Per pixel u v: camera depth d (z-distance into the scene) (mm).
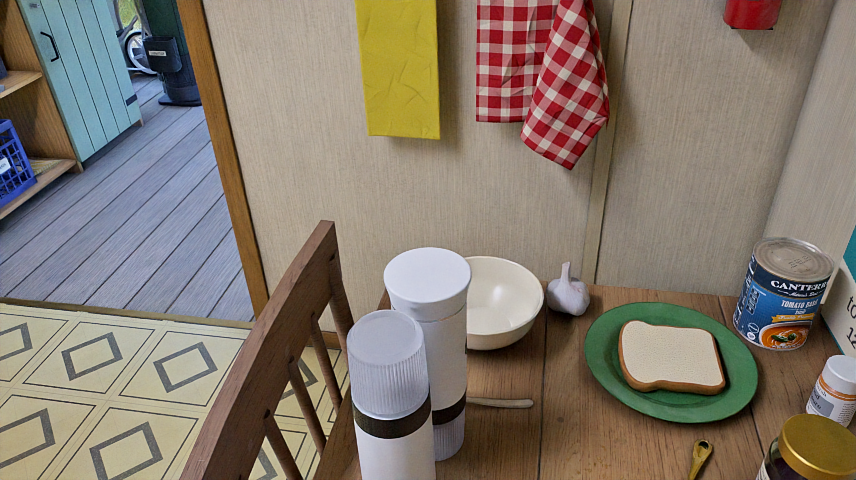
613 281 1585
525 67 1262
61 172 2733
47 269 2255
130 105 3109
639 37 1253
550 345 819
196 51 1424
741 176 1375
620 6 1222
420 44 1271
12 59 2578
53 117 2701
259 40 1396
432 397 615
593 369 761
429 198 1545
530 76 1275
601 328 821
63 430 1665
